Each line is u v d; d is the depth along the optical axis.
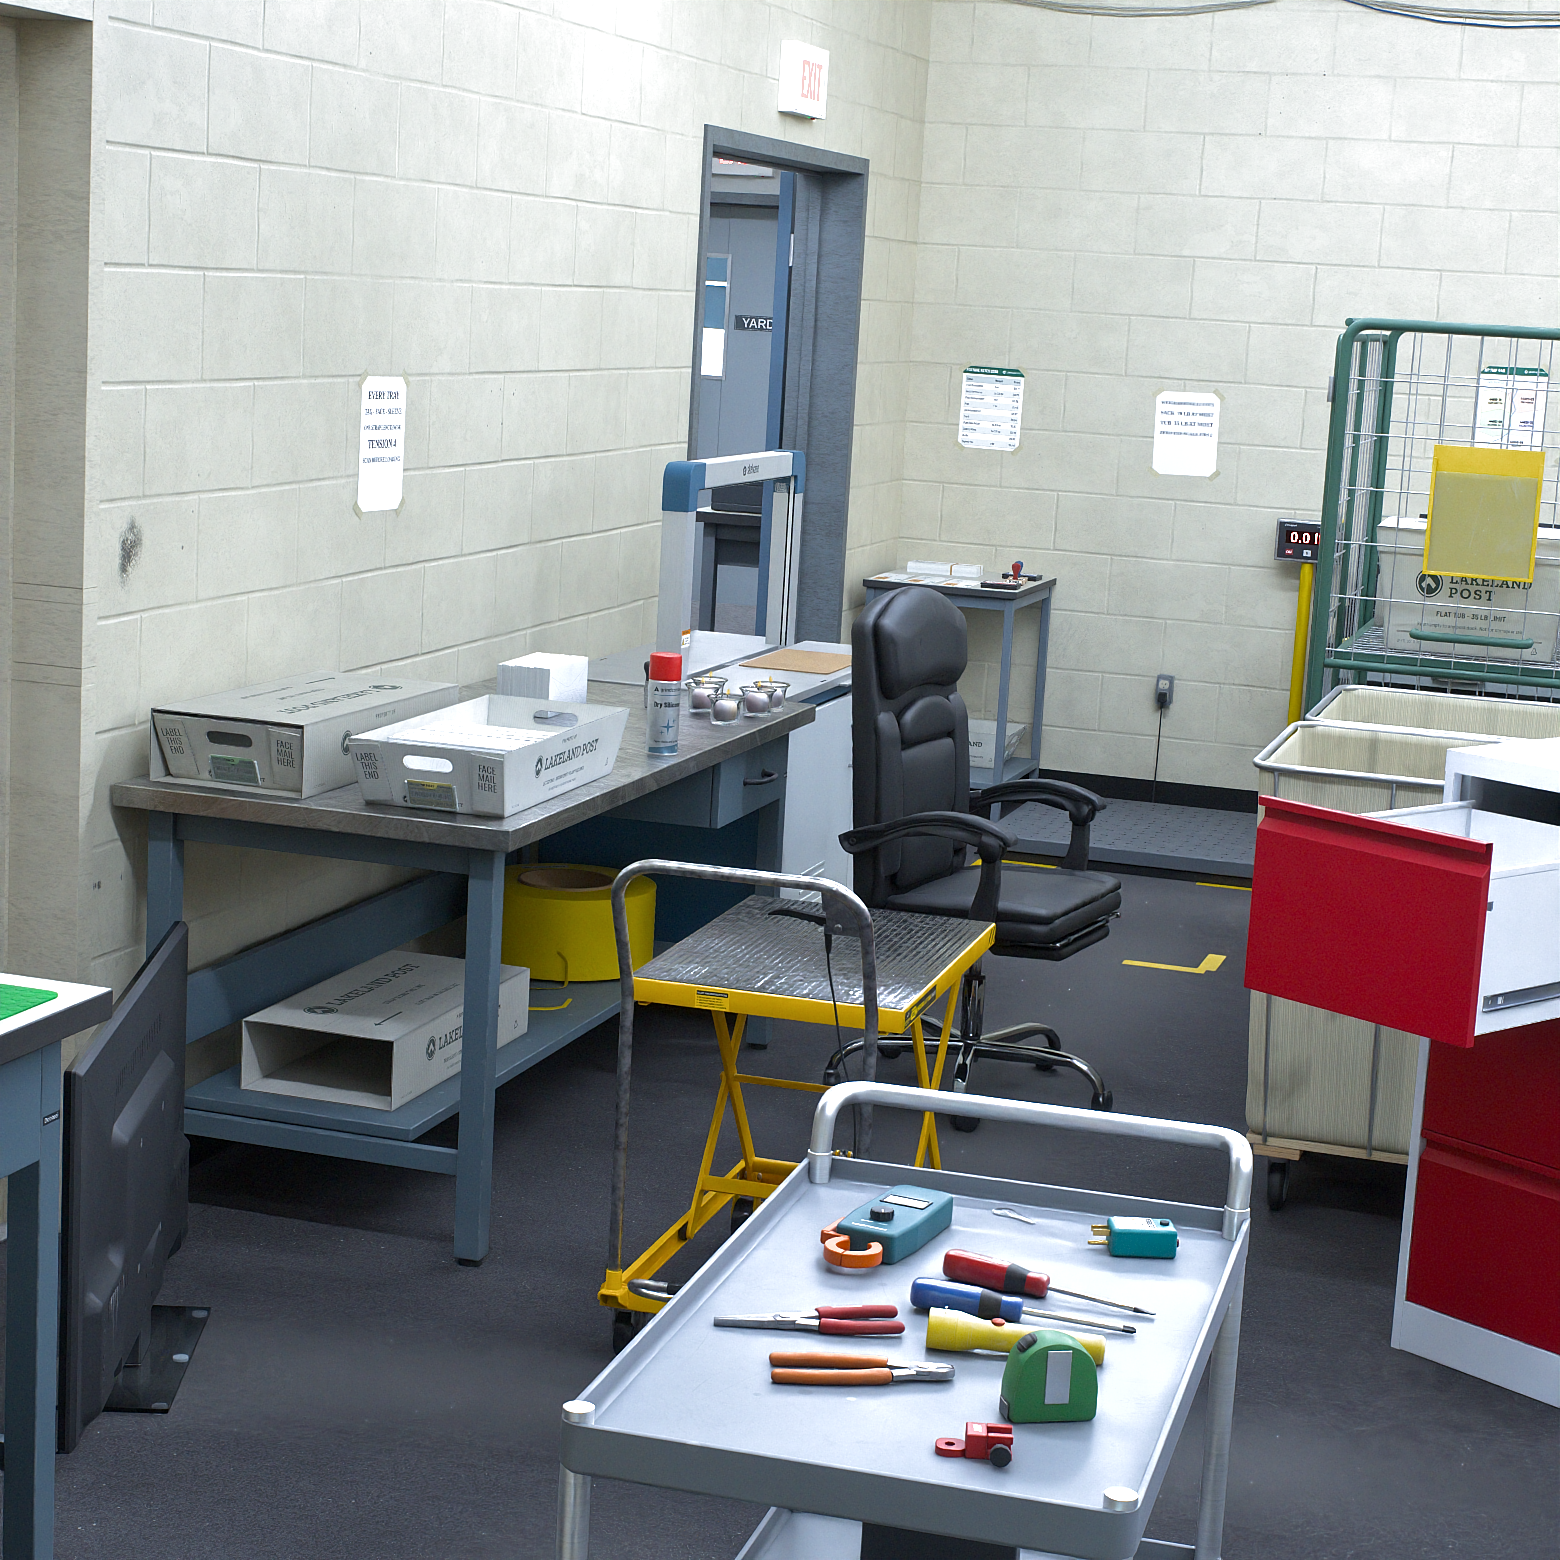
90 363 4.922
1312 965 4.415
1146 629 9.953
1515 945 4.279
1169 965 7.785
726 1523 4.121
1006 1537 2.128
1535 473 6.654
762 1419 2.294
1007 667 9.479
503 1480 4.223
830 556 9.470
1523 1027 4.744
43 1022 3.558
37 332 4.932
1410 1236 4.942
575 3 6.841
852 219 9.291
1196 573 9.875
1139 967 7.743
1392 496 9.645
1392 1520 4.264
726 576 13.930
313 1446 4.305
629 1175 5.693
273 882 5.806
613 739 5.502
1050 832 9.195
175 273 5.187
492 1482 4.214
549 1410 4.493
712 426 13.845
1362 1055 5.538
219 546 5.448
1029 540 10.031
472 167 6.374
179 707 5.173
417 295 6.170
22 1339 3.719
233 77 5.315
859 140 9.206
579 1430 2.206
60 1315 4.076
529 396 6.820
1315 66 9.525
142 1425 4.346
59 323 4.917
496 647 6.785
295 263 5.623
